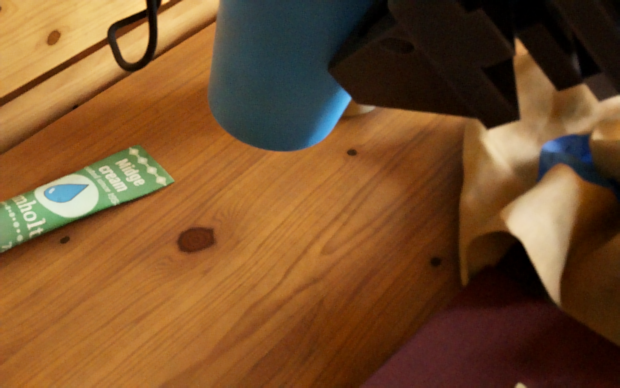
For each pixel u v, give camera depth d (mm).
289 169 472
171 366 373
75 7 518
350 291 398
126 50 576
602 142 398
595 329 368
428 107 200
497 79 179
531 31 198
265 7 216
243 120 257
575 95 456
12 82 509
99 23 542
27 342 391
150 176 474
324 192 454
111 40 492
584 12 164
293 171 470
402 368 335
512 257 403
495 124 182
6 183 484
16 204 436
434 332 348
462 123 491
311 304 394
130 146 501
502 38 165
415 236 423
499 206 420
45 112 544
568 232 371
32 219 433
